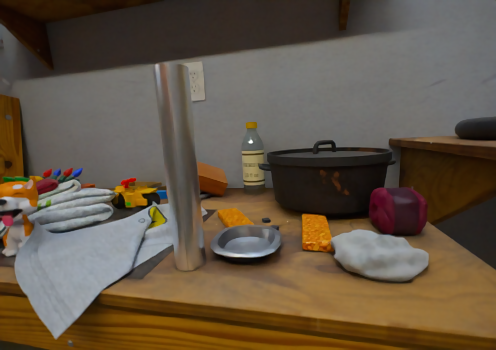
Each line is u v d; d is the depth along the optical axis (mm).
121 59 769
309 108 674
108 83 794
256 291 253
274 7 647
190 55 719
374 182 427
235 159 748
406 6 584
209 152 762
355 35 618
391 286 250
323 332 226
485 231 636
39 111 875
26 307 311
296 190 449
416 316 209
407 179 605
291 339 235
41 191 469
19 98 884
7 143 846
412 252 272
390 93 625
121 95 792
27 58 844
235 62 695
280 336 237
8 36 845
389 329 204
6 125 844
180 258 297
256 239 367
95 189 552
